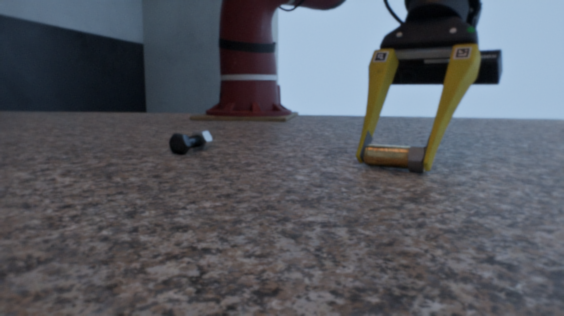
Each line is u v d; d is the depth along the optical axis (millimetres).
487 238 195
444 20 397
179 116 1010
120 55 4225
